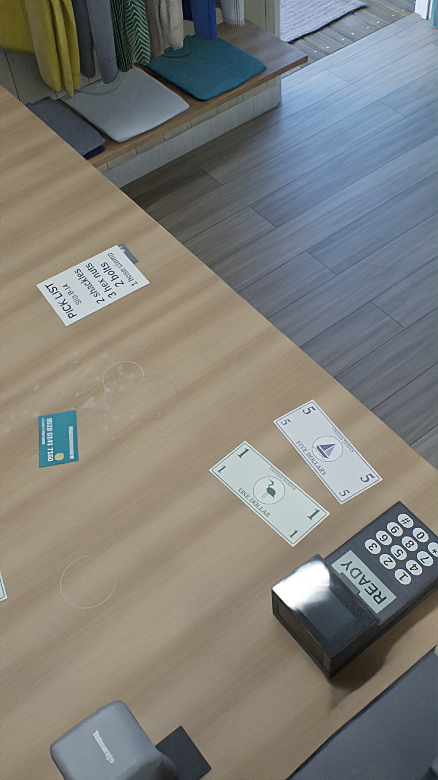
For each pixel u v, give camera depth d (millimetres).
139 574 989
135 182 2914
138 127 2377
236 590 967
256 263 2615
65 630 953
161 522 1030
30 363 1209
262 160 2935
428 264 2554
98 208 1414
